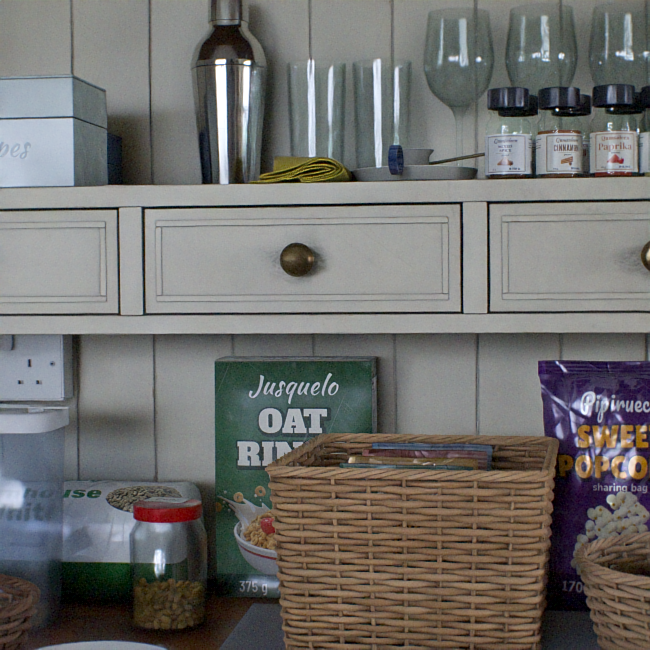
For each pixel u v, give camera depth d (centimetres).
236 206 126.1
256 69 145.0
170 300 125.1
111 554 142.3
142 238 125.5
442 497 113.5
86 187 125.8
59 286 126.6
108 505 143.3
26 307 127.2
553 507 139.6
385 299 122.4
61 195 126.2
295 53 151.5
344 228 122.9
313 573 116.6
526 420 149.6
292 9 151.3
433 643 115.1
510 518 112.8
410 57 149.8
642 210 119.3
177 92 153.4
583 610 138.5
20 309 127.2
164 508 131.6
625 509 136.6
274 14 151.6
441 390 150.7
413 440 138.1
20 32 155.6
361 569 116.1
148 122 154.0
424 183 121.6
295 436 145.0
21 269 127.1
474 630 114.6
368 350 151.6
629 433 136.9
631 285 119.6
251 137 145.4
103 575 142.6
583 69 147.3
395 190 122.0
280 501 116.8
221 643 128.4
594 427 138.1
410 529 114.4
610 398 137.7
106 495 144.4
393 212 122.2
